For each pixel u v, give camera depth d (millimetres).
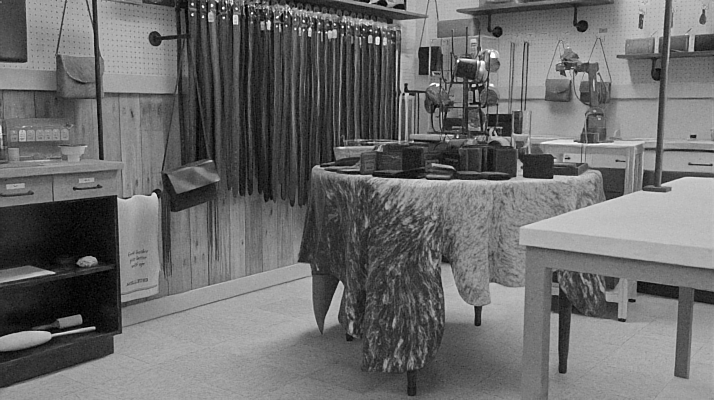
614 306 4153
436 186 2584
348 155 3215
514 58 5168
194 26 3704
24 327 3272
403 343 2704
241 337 3553
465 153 2779
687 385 2368
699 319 3914
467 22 5107
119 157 3623
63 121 3327
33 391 2884
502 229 2627
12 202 2813
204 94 3791
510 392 2888
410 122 5685
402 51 5517
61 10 3321
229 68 3982
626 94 4706
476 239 2564
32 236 3266
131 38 3622
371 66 4922
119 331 3267
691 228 1373
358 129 4873
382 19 5245
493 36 5249
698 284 1207
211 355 3296
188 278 4034
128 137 3654
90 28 3442
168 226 3572
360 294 2776
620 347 3444
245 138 4290
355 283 2760
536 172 2738
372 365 2701
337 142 4699
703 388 2345
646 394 2884
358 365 3176
